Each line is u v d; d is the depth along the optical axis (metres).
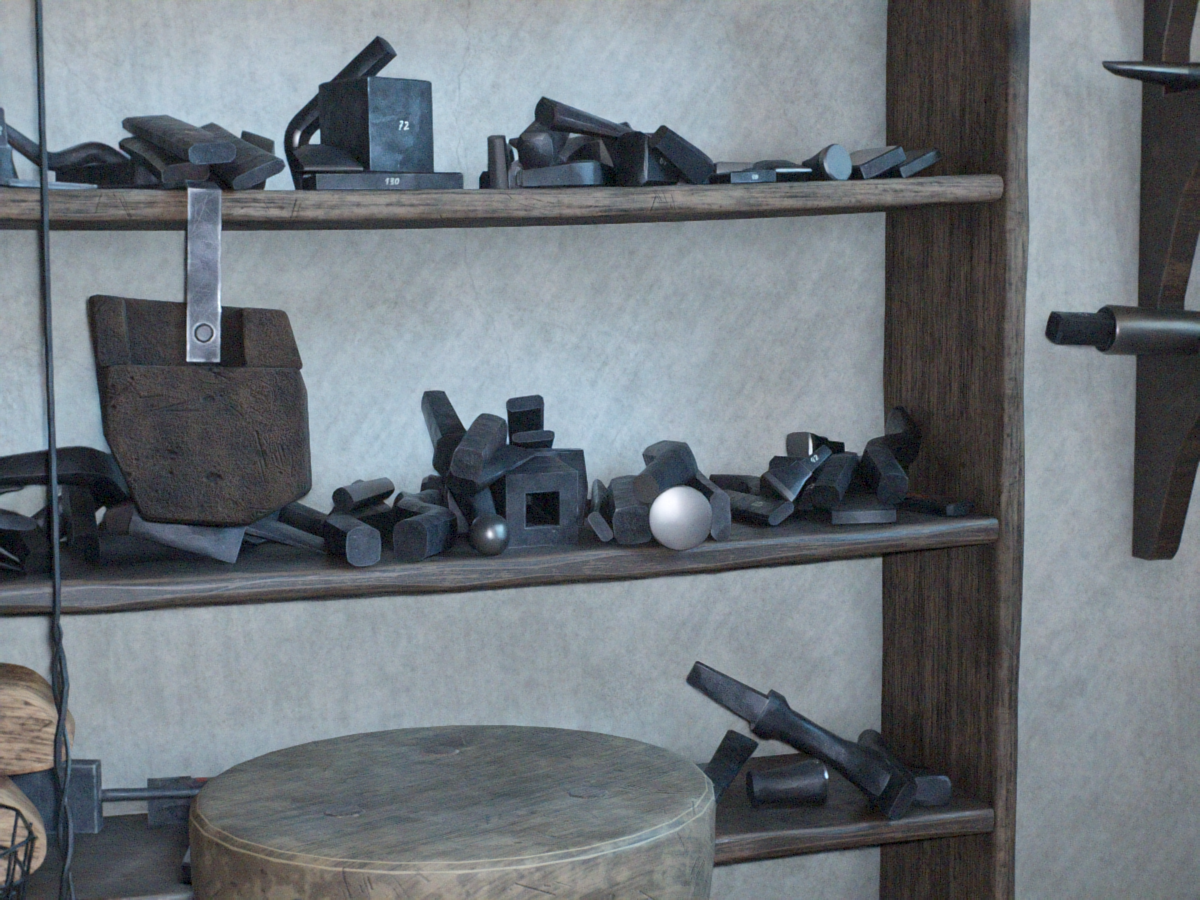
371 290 1.732
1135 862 2.037
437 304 1.751
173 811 1.662
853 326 1.880
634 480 1.582
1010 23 1.623
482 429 1.556
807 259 1.859
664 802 1.093
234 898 1.023
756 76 1.826
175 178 1.472
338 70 1.705
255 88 1.684
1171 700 2.032
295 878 0.994
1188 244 1.918
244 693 1.730
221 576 1.465
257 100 1.685
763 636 1.881
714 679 1.703
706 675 1.703
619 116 1.788
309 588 1.484
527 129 1.525
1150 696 2.024
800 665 1.896
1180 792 2.047
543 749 1.224
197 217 1.416
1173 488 1.934
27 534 1.467
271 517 1.593
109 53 1.644
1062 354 1.954
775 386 1.861
